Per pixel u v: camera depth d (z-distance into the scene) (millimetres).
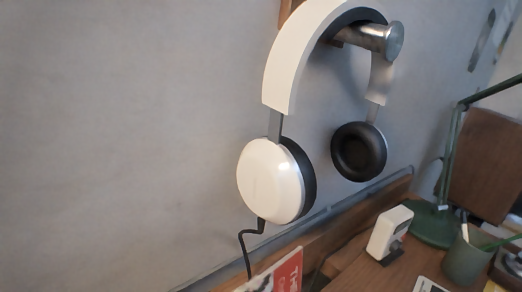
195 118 189
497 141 685
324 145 346
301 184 195
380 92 294
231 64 192
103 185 159
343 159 334
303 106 278
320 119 313
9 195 126
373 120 310
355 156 330
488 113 686
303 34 166
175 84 167
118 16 130
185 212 218
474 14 616
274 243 354
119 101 147
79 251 164
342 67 302
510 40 1217
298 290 172
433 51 508
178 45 159
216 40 176
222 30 176
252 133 239
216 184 231
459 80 786
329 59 278
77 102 132
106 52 133
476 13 625
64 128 132
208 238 252
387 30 187
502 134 675
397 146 590
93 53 129
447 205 594
